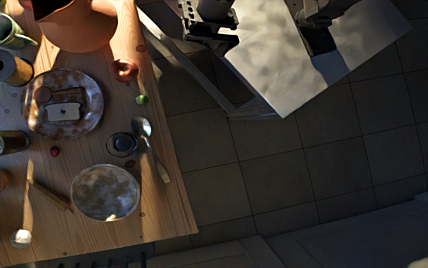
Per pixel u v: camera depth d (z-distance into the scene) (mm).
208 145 1533
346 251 1239
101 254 1067
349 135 1578
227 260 1382
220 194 1545
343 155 1580
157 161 766
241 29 780
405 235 1250
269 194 1561
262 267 1215
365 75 1574
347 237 1364
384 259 1108
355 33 799
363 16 799
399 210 1518
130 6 764
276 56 788
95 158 771
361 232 1380
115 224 780
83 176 735
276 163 1558
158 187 784
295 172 1566
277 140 1554
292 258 1282
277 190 1563
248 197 1555
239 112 1186
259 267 1220
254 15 780
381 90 1582
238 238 1559
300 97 795
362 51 802
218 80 1525
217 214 1548
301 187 1571
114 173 760
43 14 546
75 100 758
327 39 785
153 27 1360
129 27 765
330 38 785
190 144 1527
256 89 787
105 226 778
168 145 782
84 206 733
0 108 751
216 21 592
